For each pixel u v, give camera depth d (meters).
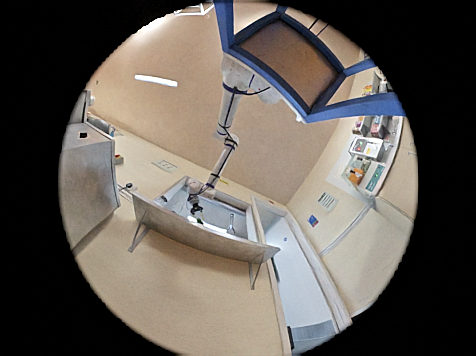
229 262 0.587
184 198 2.119
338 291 0.490
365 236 0.578
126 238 0.349
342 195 1.073
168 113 1.395
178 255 0.469
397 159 0.238
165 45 0.741
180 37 0.707
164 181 0.952
